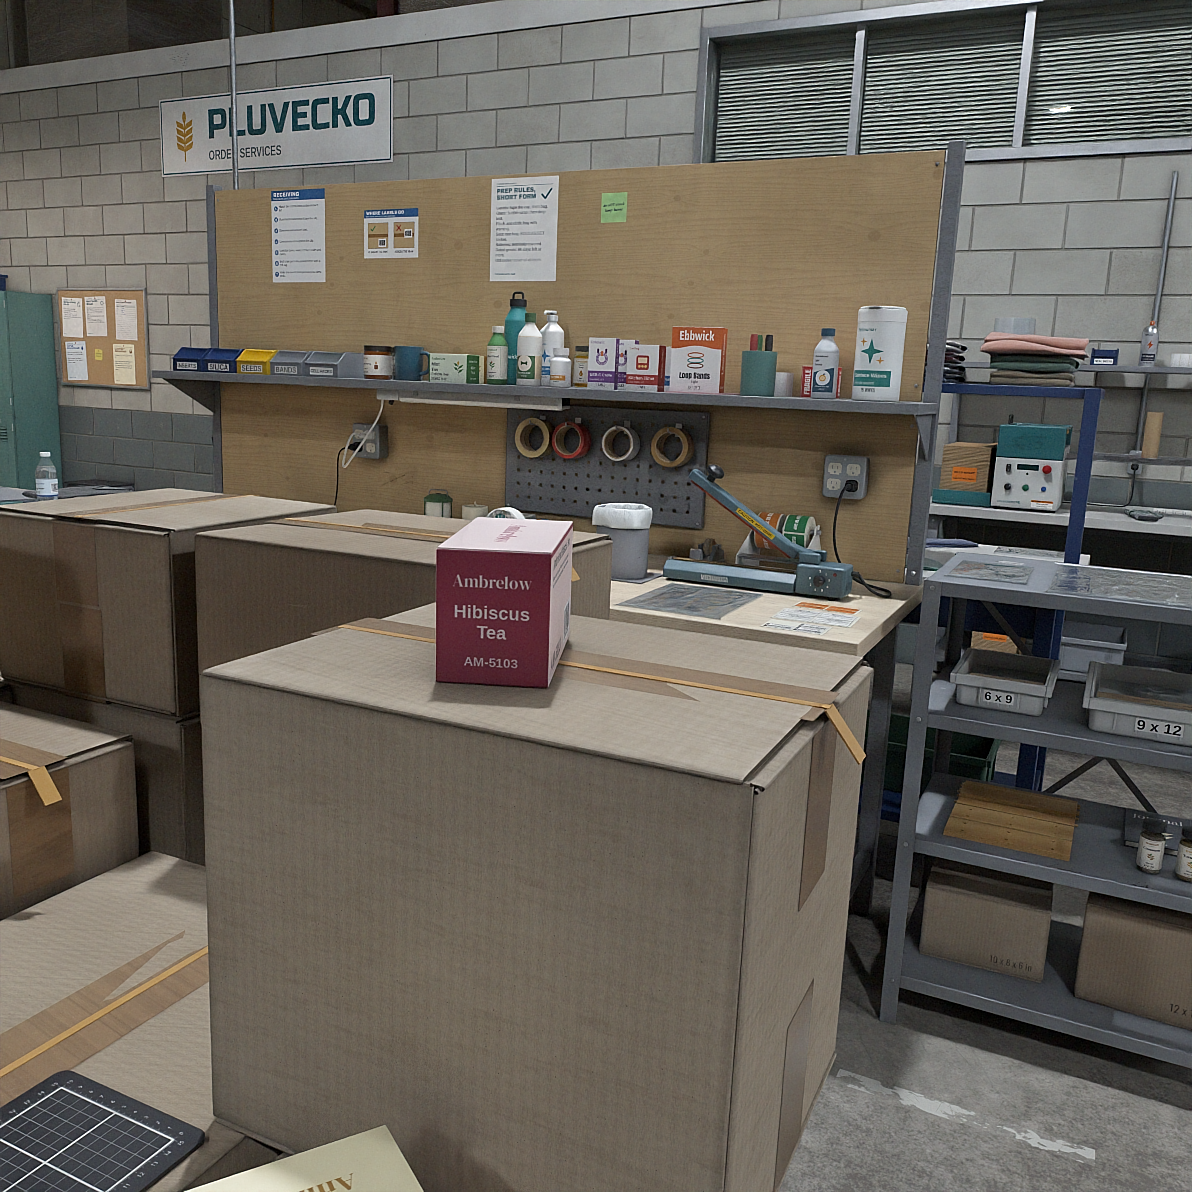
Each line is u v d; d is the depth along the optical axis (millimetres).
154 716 1086
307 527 1083
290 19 11841
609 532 2572
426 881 569
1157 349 4657
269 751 604
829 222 2628
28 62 9211
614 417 2953
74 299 7796
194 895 960
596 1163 549
